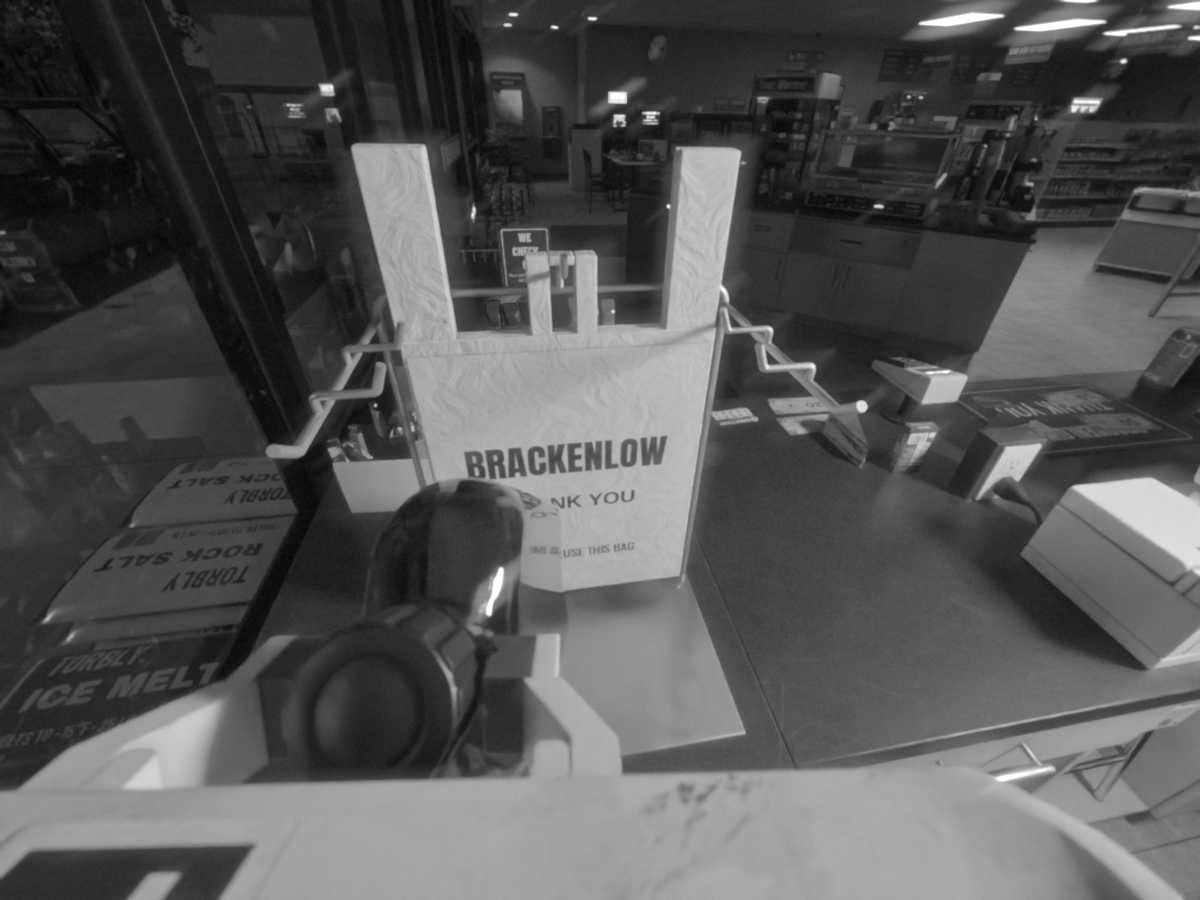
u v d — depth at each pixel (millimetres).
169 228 813
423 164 352
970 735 553
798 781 65
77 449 2473
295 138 14955
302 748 84
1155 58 10220
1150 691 595
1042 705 578
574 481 542
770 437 1034
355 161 344
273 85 14178
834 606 687
